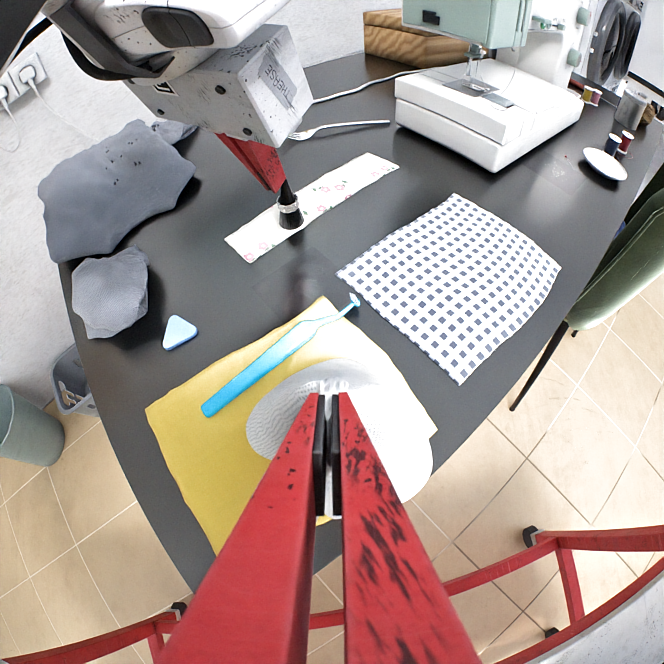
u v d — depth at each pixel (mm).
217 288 340
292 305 322
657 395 875
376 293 318
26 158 556
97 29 84
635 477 755
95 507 870
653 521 661
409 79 405
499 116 339
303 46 838
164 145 417
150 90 169
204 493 238
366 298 317
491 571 564
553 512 765
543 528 747
